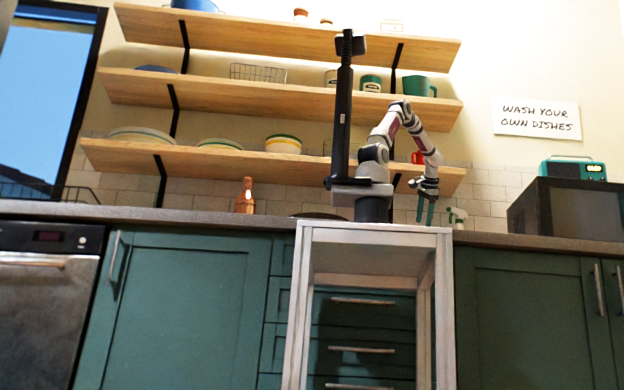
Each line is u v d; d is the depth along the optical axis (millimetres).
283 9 3445
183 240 2262
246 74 3260
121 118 3087
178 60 3248
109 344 2105
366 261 2042
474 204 3095
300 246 1750
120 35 3267
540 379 2219
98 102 3107
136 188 2941
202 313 2179
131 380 2078
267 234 2303
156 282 2204
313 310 2222
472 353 2218
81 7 3300
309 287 2136
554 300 2335
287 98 2989
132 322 2146
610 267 2402
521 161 3236
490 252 2371
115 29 3278
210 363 2120
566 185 2663
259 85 2919
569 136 3318
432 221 3035
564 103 3396
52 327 2098
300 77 3288
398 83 3341
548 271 2368
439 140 3232
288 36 3137
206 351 2133
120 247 2230
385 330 2215
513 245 2353
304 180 2969
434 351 2214
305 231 1775
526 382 2210
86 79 3142
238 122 3146
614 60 3552
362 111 3071
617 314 2333
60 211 2218
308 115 3124
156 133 2801
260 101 3022
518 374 2217
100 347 2099
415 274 2149
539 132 3308
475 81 3399
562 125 3340
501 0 3636
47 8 3280
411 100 2978
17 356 2056
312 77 3297
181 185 2969
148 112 3115
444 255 1768
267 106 3061
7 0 1040
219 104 3061
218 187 2985
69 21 3363
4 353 2056
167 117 3115
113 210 2238
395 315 2247
